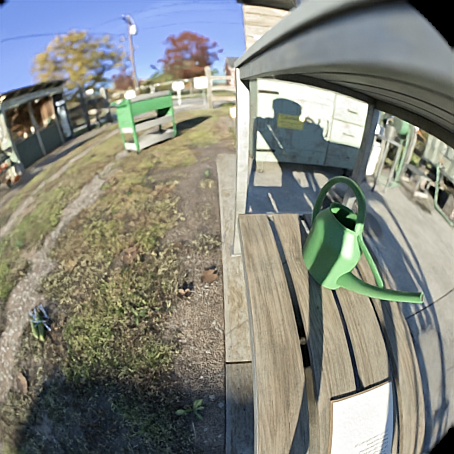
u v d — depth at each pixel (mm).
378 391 231
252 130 1493
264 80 1032
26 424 252
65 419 356
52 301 774
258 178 1540
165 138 2444
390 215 1123
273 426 255
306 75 381
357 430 175
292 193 1356
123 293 814
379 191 1407
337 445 166
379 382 251
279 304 488
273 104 1161
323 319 433
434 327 416
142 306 775
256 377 362
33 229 1238
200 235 1082
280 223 728
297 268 568
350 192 684
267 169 1670
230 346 639
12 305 726
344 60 59
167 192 1446
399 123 1026
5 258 1018
